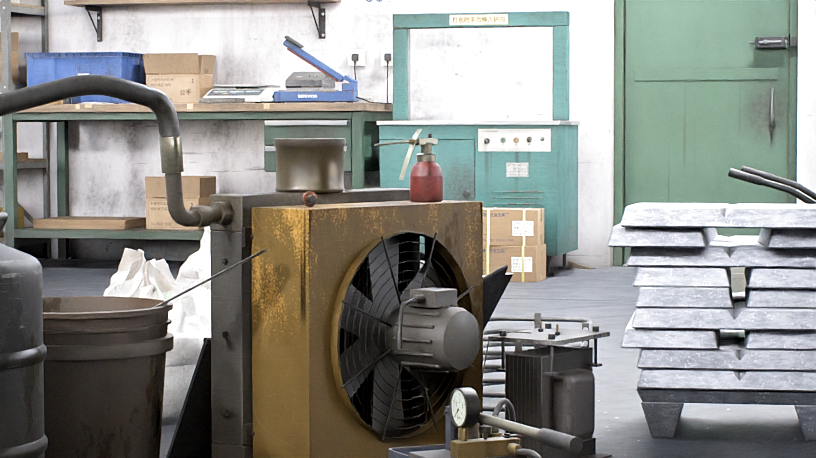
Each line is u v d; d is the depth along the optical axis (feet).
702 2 33.516
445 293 13.221
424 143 14.019
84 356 12.324
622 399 17.228
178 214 12.814
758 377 14.815
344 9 34.656
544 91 33.822
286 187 13.623
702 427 15.601
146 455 12.736
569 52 32.446
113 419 12.494
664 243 14.686
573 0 33.615
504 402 11.834
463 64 34.161
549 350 14.000
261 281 13.081
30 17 36.189
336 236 12.989
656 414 15.030
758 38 33.056
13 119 33.761
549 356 13.707
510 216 30.503
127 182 35.866
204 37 35.346
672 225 14.580
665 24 33.695
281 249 12.949
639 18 33.803
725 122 33.520
